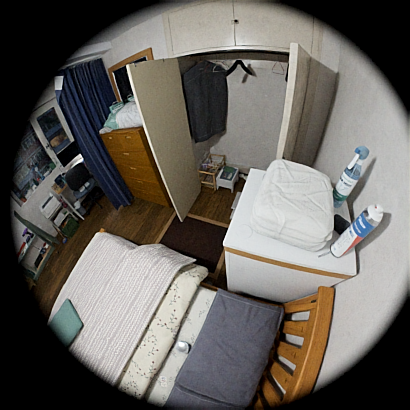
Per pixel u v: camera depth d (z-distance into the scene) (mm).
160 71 913
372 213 254
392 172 296
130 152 1516
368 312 253
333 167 844
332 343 331
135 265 979
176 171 1613
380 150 361
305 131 1188
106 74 1192
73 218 1967
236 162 2510
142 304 797
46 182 1626
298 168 506
